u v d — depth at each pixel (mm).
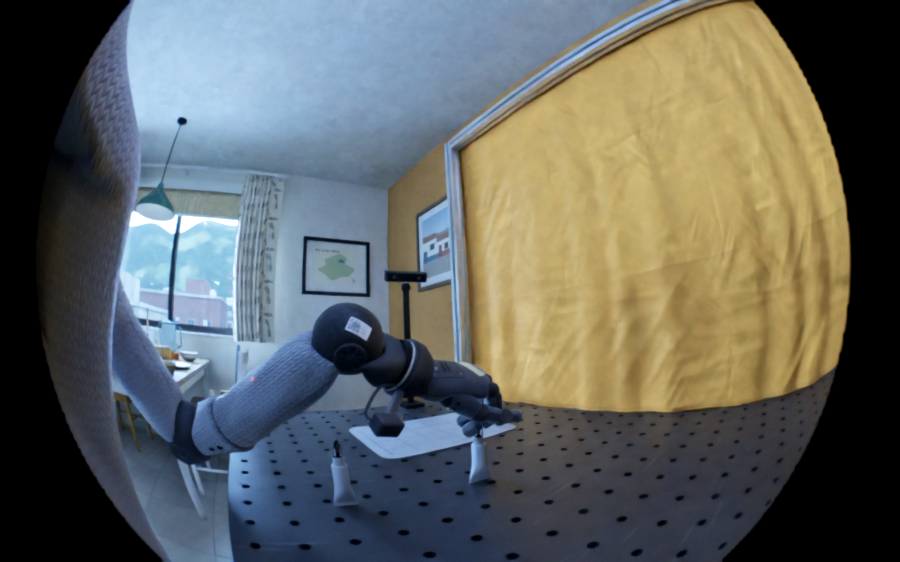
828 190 139
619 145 655
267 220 2436
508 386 907
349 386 2671
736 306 401
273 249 2429
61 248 56
